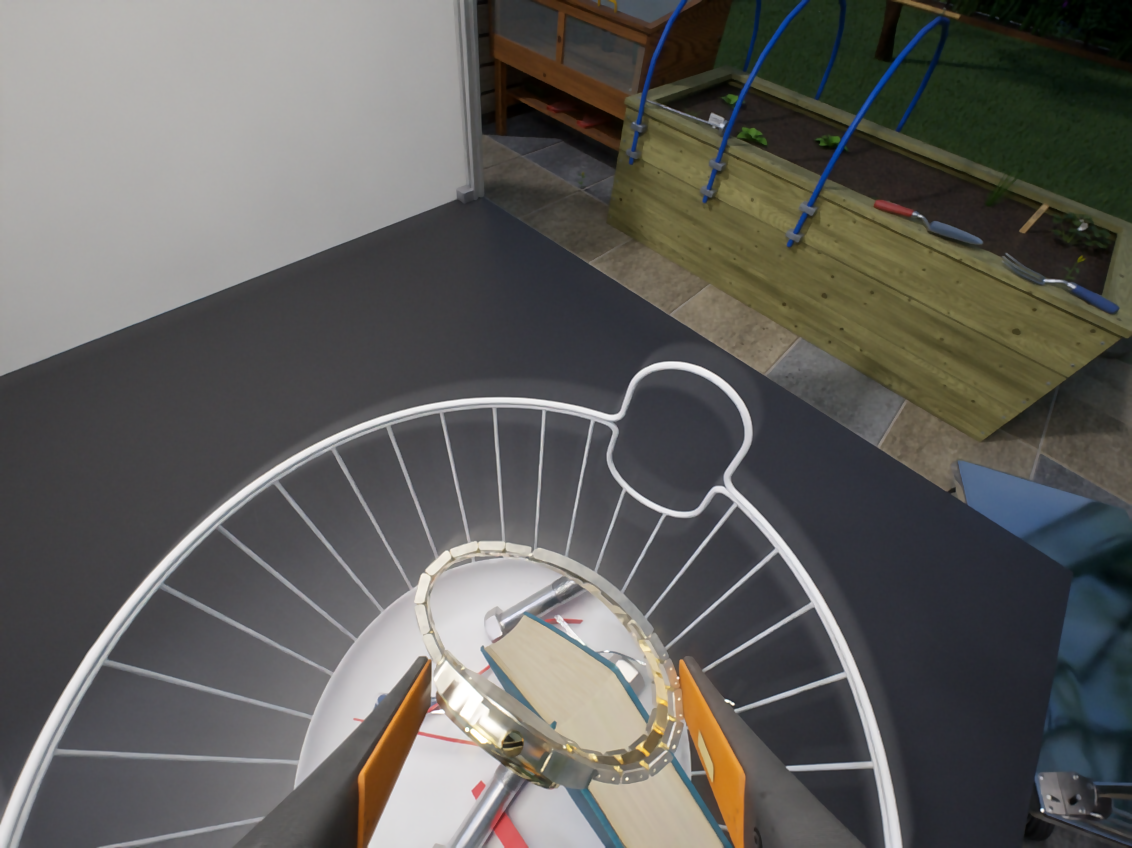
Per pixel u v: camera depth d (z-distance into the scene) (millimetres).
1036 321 1507
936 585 658
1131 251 1671
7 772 439
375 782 100
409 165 979
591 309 932
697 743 126
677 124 1928
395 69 850
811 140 2117
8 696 473
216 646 518
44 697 475
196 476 633
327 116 812
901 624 619
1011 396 1664
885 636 607
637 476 711
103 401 686
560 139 3008
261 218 829
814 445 785
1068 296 1439
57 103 582
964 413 1797
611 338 888
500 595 576
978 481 1462
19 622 511
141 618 526
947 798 509
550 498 672
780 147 2031
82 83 588
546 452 718
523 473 692
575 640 343
